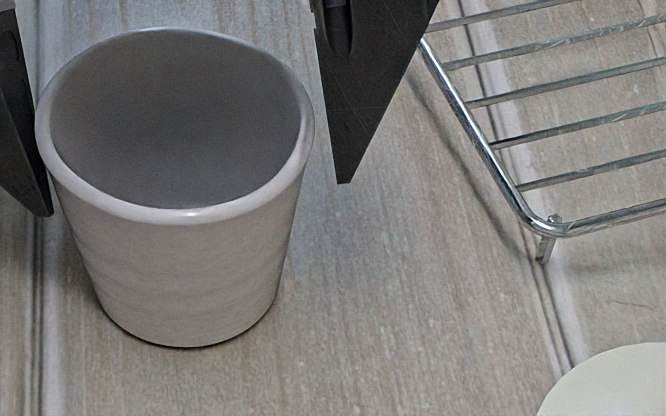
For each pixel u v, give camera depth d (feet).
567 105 1.588
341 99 1.092
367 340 1.344
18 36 1.157
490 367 1.331
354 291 1.384
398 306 1.375
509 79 1.612
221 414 1.274
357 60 1.065
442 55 1.634
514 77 1.615
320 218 1.448
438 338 1.351
